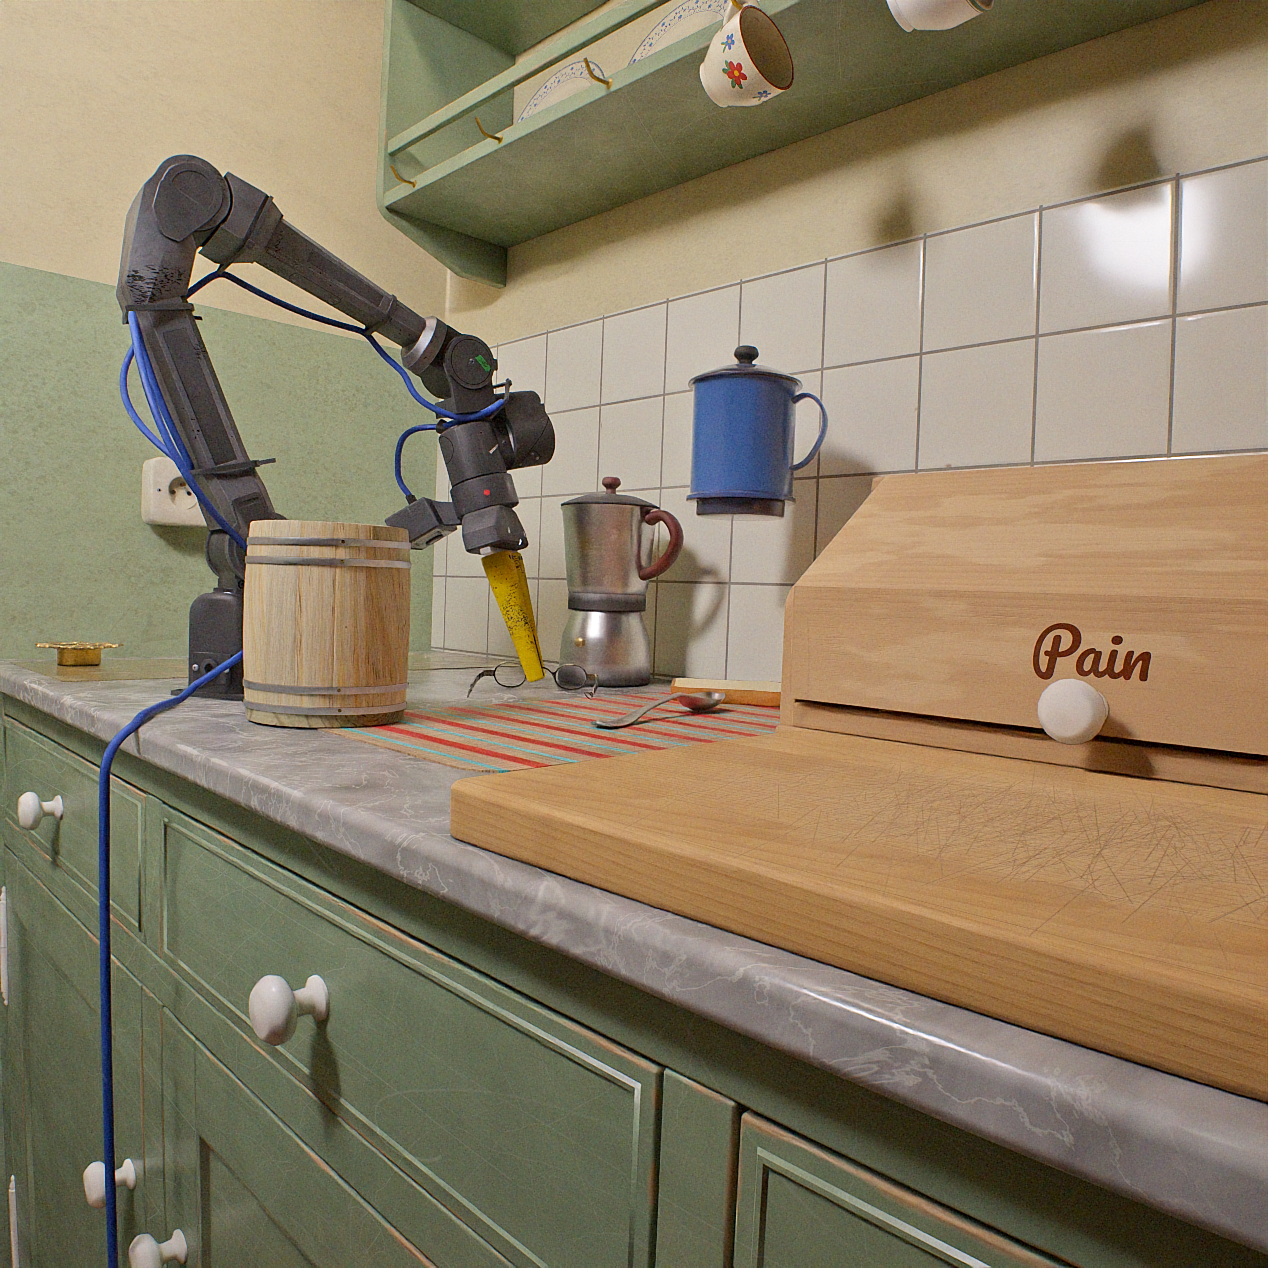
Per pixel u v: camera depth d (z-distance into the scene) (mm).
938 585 542
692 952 264
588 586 973
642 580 987
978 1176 222
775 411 803
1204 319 695
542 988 338
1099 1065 197
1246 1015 182
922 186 868
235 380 1201
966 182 837
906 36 766
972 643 525
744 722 727
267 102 1205
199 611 757
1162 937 215
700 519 1053
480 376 898
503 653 1307
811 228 956
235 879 531
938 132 856
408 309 860
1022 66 799
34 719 867
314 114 1251
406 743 572
